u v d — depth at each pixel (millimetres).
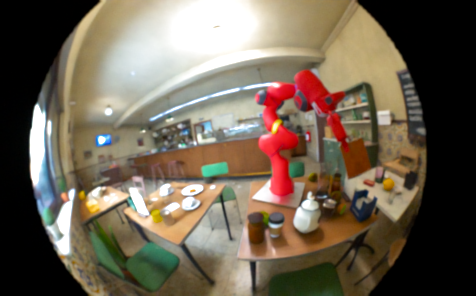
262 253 294
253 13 707
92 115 1779
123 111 2890
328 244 211
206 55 1717
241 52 1736
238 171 2963
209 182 2795
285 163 611
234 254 866
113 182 3196
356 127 1084
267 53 1610
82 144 1929
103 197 764
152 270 337
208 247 990
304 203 345
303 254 230
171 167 3569
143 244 898
